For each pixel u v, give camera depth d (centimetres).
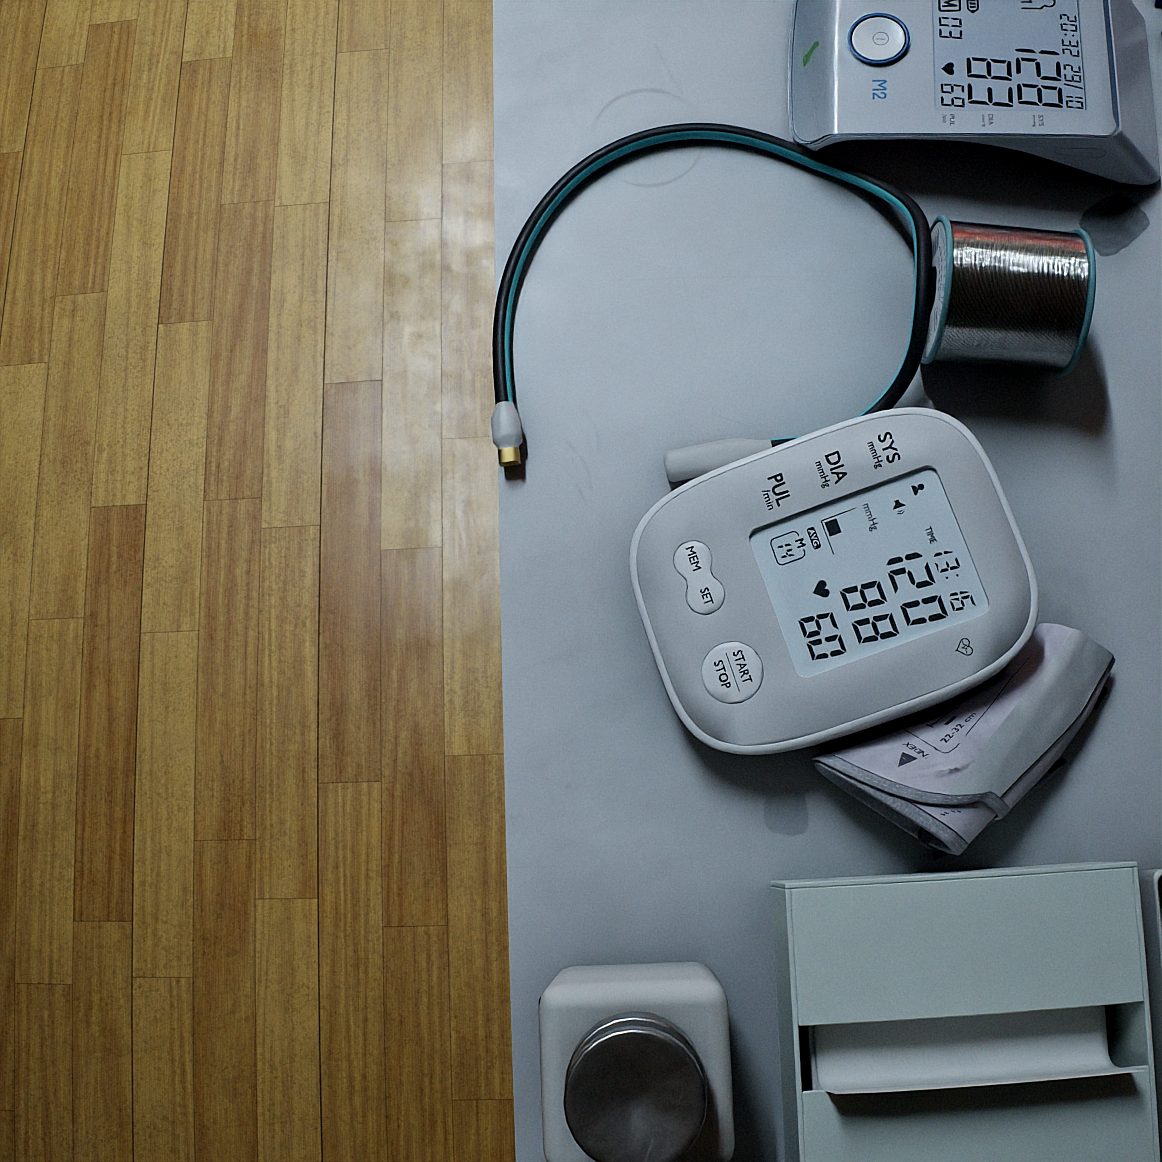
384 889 118.6
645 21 54.6
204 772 121.9
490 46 139.8
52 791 121.9
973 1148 38.8
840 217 52.0
